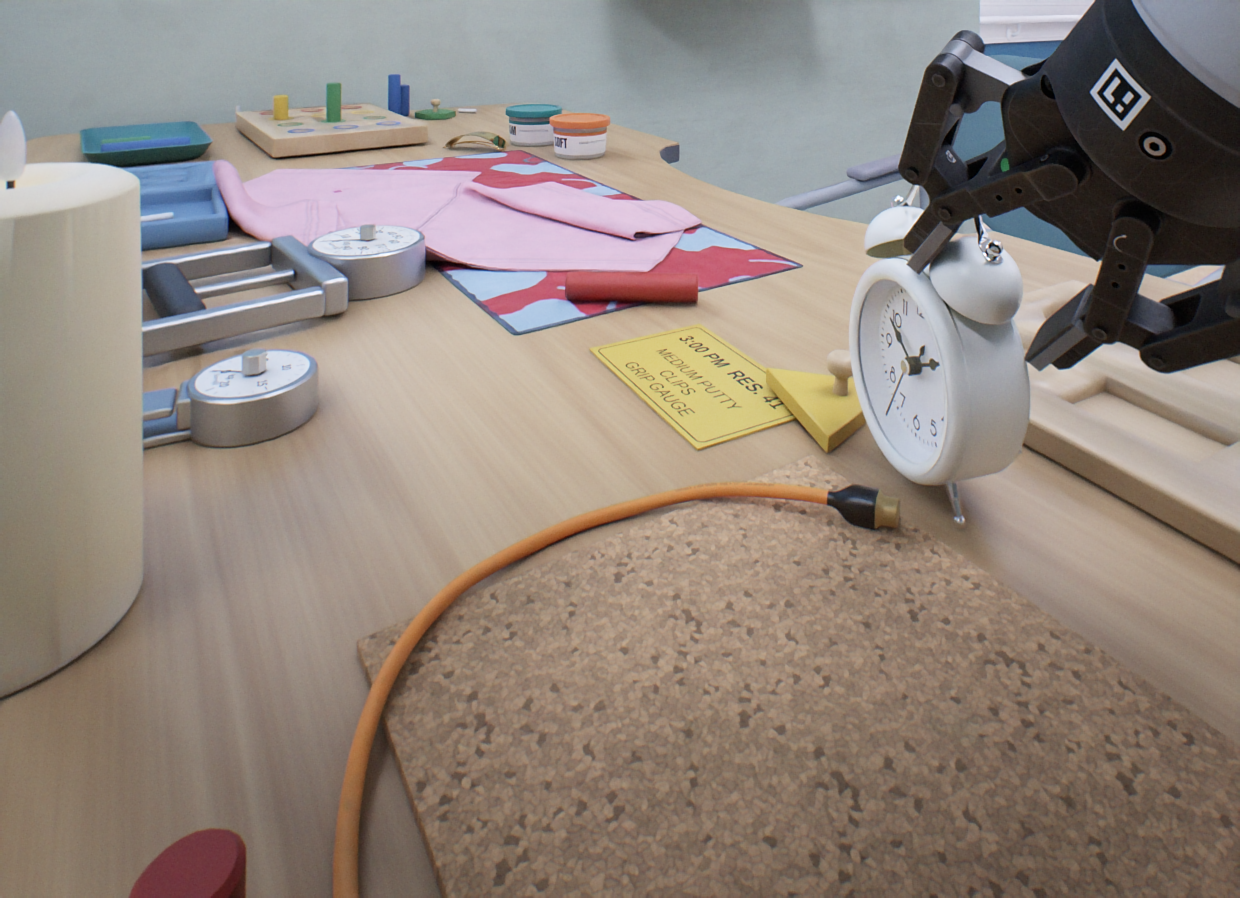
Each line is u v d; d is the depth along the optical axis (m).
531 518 0.342
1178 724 0.245
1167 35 0.205
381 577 0.307
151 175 0.841
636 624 0.280
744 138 1.937
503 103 1.605
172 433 0.394
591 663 0.264
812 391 0.433
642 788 0.223
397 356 0.491
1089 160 0.270
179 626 0.283
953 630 0.279
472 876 0.201
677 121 1.831
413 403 0.436
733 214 0.813
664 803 0.219
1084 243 0.287
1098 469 0.368
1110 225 0.277
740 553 0.317
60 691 0.257
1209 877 0.203
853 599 0.293
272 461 0.381
